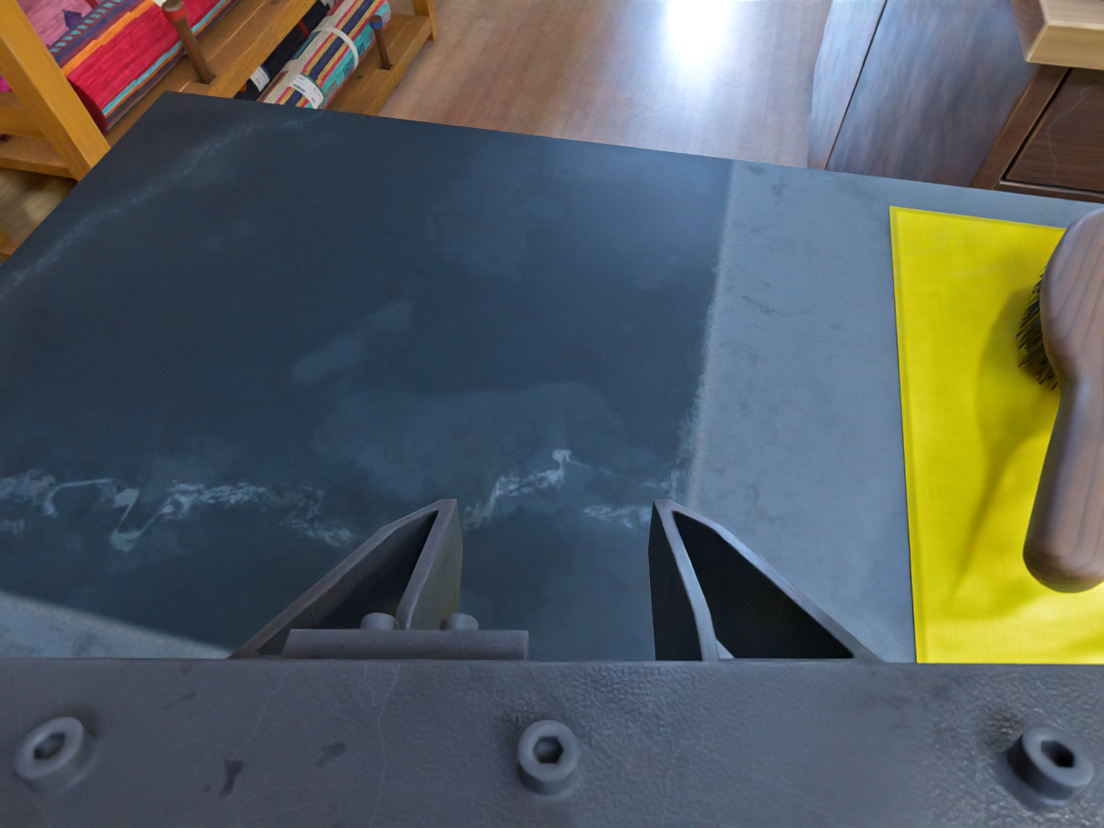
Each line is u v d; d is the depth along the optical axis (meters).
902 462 0.354
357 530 0.341
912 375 0.383
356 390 0.389
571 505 0.345
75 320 0.424
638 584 0.322
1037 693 0.057
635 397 0.381
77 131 0.921
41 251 0.459
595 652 0.305
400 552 0.119
